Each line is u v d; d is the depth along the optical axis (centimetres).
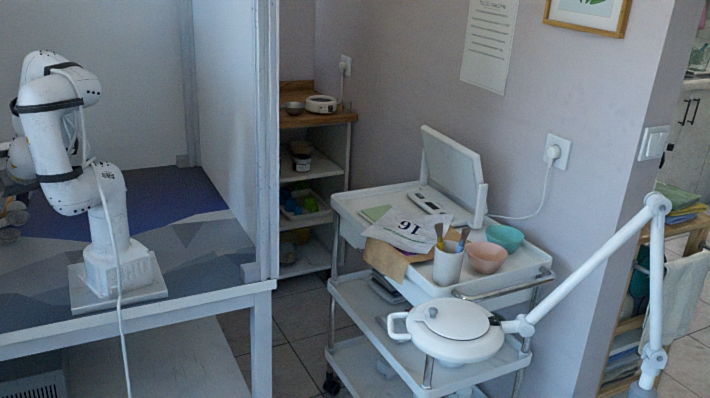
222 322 254.7
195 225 168.3
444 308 116.8
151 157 205.9
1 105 179.6
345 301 186.9
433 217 175.9
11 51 175.3
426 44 201.0
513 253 161.3
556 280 163.0
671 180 361.8
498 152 176.5
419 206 186.7
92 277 130.8
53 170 113.5
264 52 121.5
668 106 134.1
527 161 166.3
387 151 234.9
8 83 178.1
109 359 194.6
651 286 110.5
